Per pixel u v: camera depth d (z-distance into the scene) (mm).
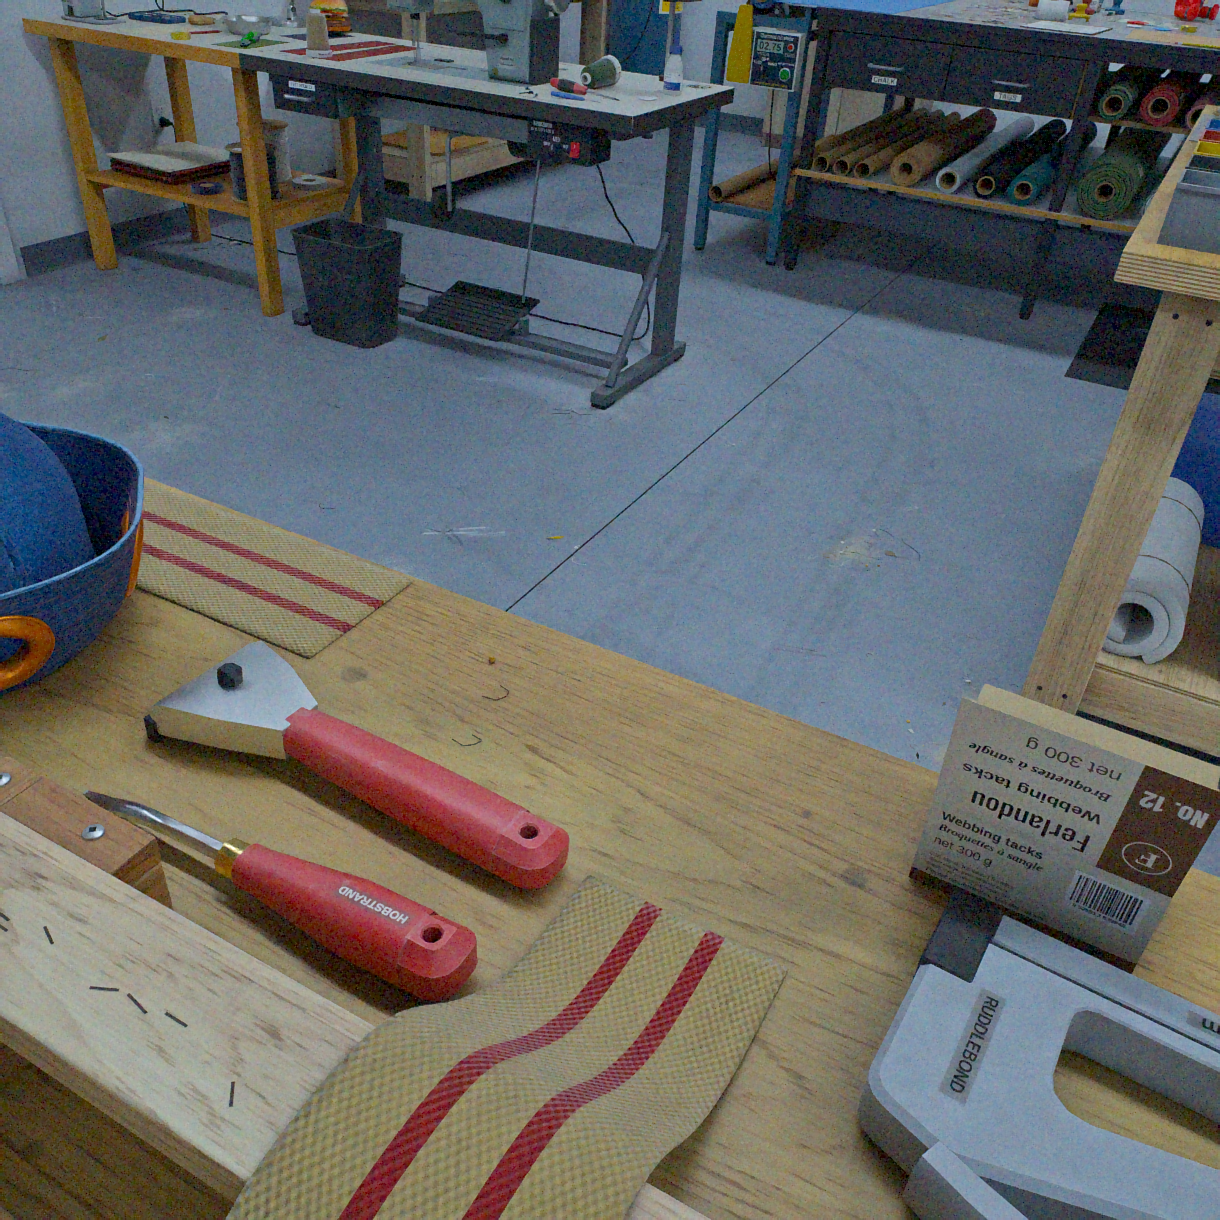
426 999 392
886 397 3151
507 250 4156
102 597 539
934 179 3920
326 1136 288
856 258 4339
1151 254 1340
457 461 2655
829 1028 400
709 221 4686
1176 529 1838
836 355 3415
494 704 545
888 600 2242
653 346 3190
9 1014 319
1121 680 1726
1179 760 373
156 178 3465
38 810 396
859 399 3127
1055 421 3075
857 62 3678
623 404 3001
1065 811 403
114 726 515
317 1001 329
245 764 498
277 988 332
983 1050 366
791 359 3363
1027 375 3365
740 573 2297
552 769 507
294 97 2874
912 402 3131
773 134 6059
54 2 3373
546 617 2120
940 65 3561
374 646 579
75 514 560
